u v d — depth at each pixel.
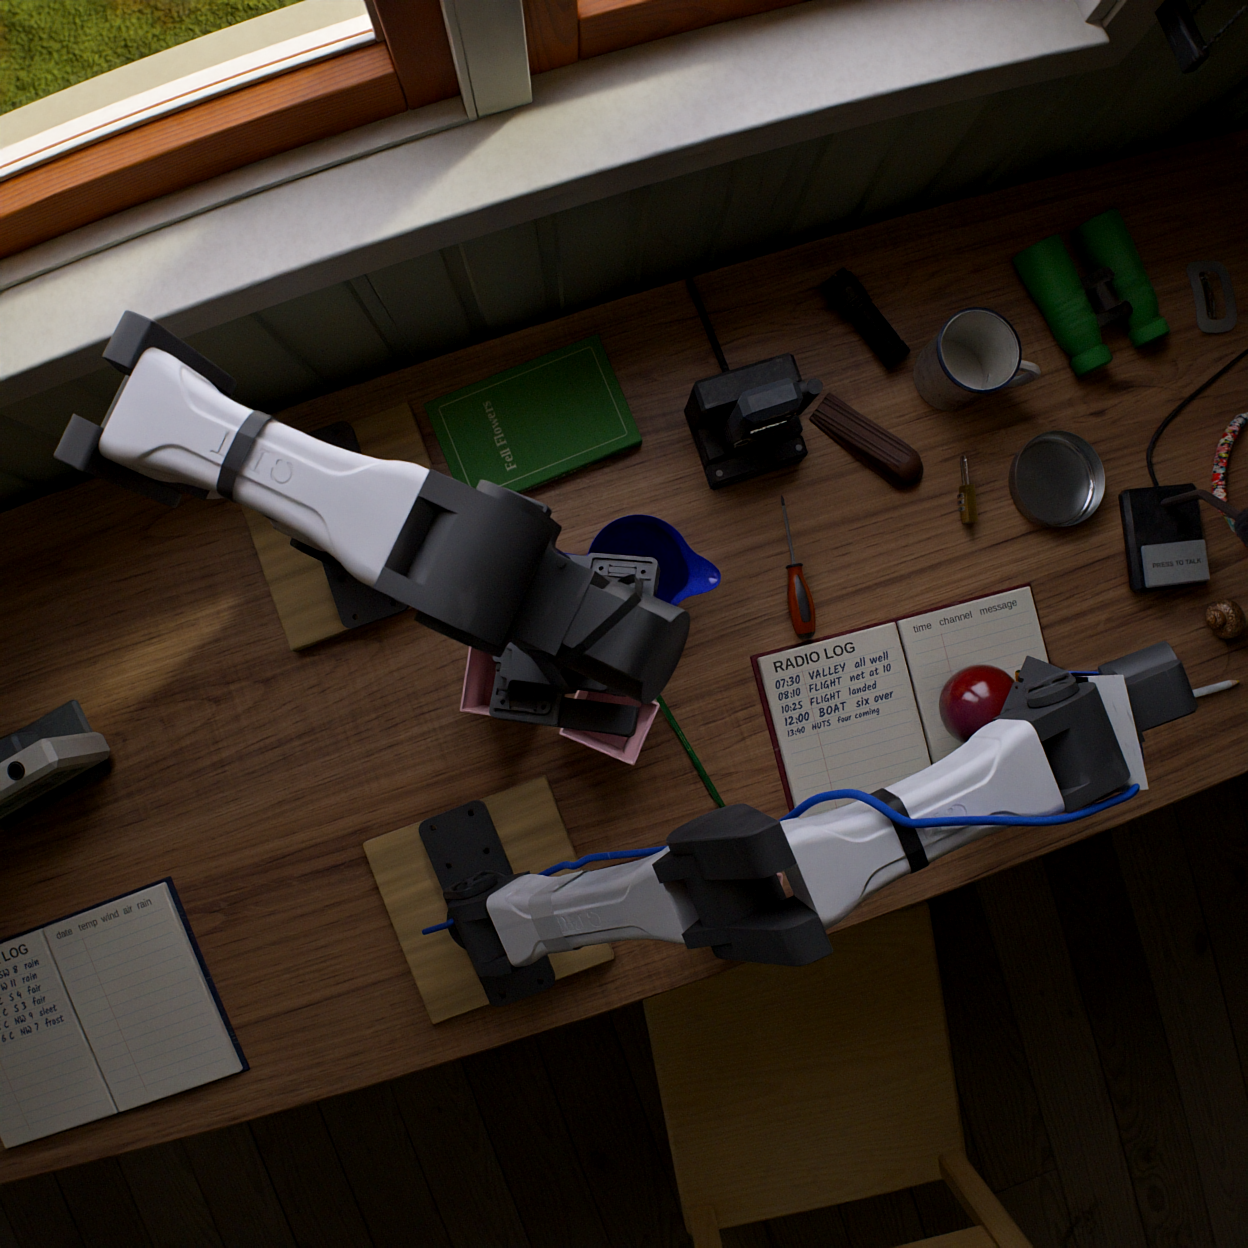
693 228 0.933
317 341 0.902
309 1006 0.964
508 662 0.658
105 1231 1.662
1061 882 1.735
